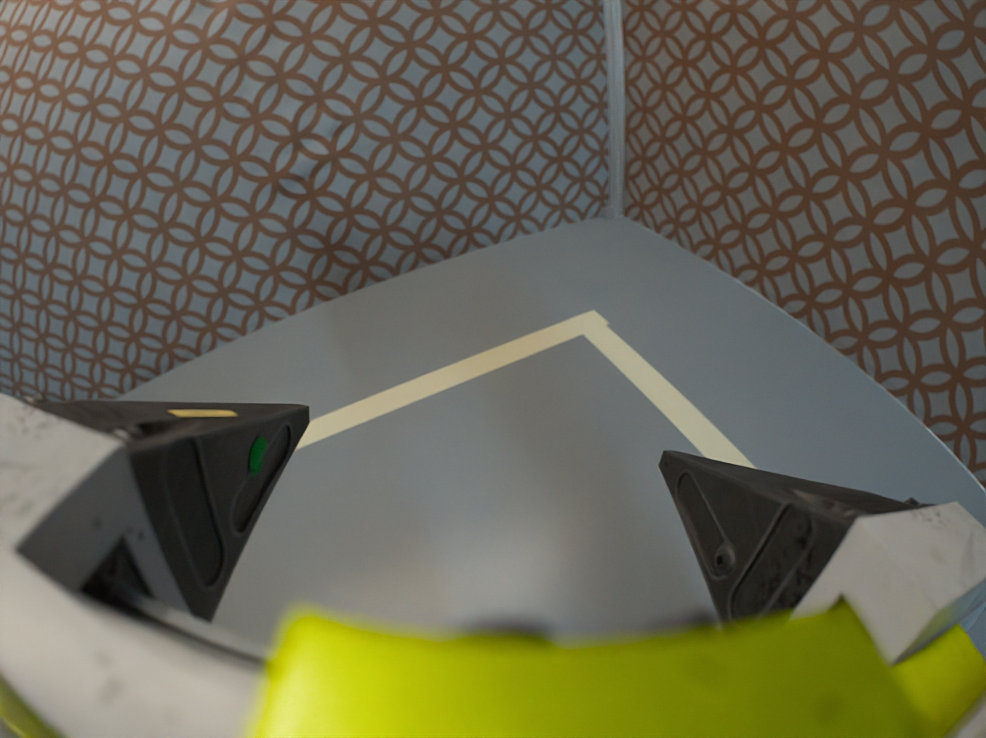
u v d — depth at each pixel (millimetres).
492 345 491
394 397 443
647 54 495
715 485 81
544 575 288
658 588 268
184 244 453
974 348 233
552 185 665
